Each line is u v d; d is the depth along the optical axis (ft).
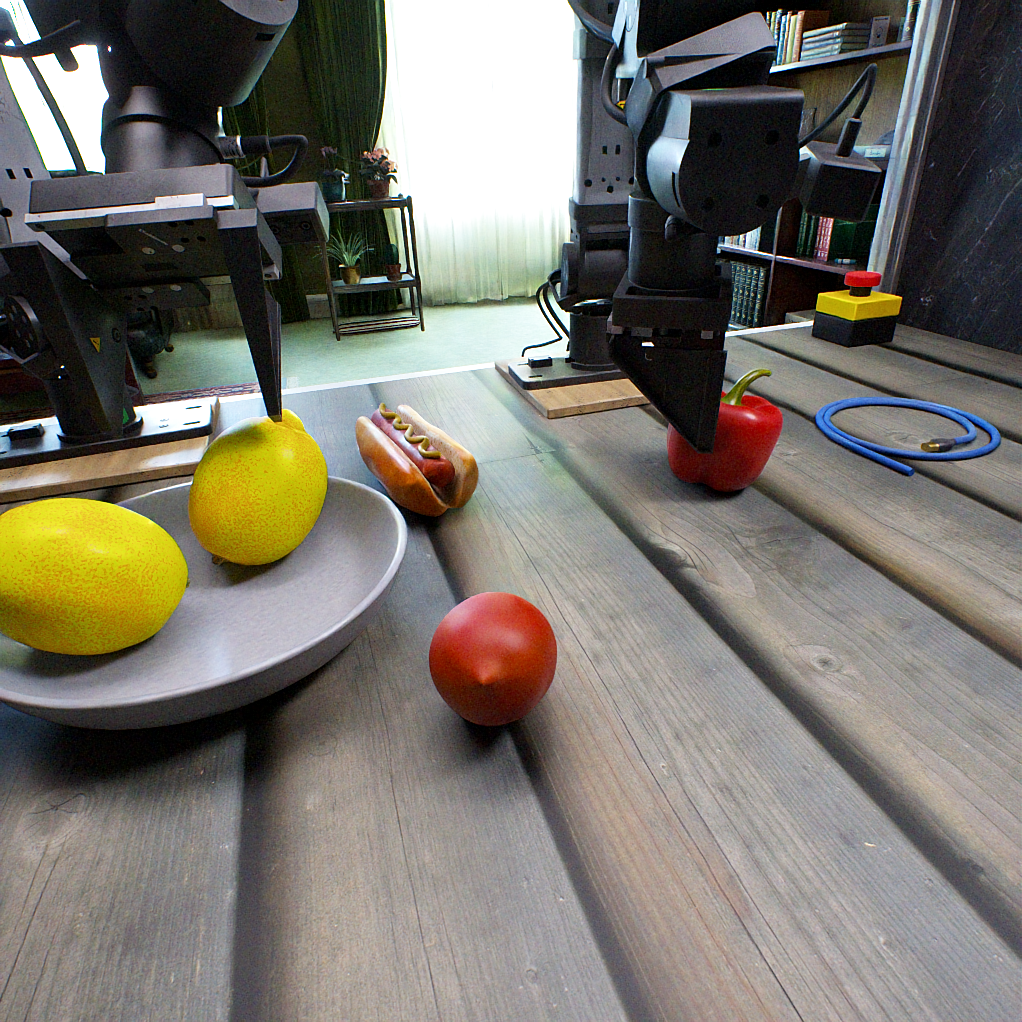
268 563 1.364
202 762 0.963
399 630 1.212
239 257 1.062
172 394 10.568
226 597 1.274
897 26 8.850
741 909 0.746
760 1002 0.665
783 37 9.991
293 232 1.477
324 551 1.377
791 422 2.011
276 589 1.286
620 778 0.908
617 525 1.512
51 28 1.132
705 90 1.100
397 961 0.714
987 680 1.039
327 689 1.085
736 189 1.091
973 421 1.939
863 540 1.411
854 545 1.395
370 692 1.074
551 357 2.385
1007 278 2.494
